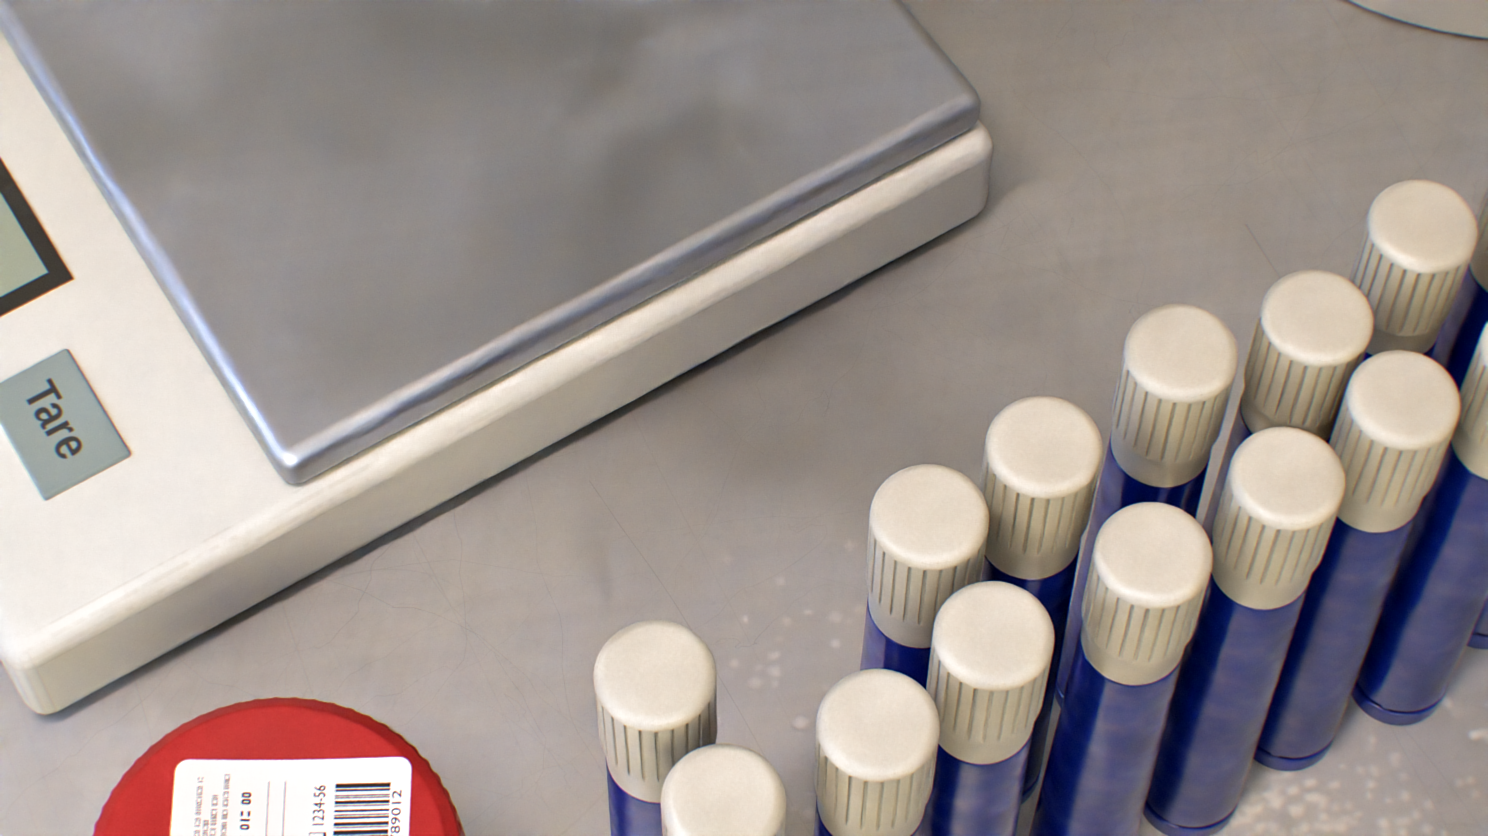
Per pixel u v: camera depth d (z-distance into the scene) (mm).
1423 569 563
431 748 615
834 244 644
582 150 634
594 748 615
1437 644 583
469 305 615
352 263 620
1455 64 700
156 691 622
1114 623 494
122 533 603
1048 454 496
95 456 610
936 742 472
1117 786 546
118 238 638
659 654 479
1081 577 574
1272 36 704
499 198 628
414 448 614
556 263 620
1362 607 549
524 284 617
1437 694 606
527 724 618
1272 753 605
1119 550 487
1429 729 615
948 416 653
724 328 645
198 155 634
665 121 637
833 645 626
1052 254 674
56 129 653
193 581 602
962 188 656
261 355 609
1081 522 508
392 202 628
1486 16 696
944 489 493
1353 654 567
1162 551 487
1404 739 614
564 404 631
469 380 611
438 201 628
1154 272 671
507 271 619
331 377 607
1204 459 527
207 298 616
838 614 630
